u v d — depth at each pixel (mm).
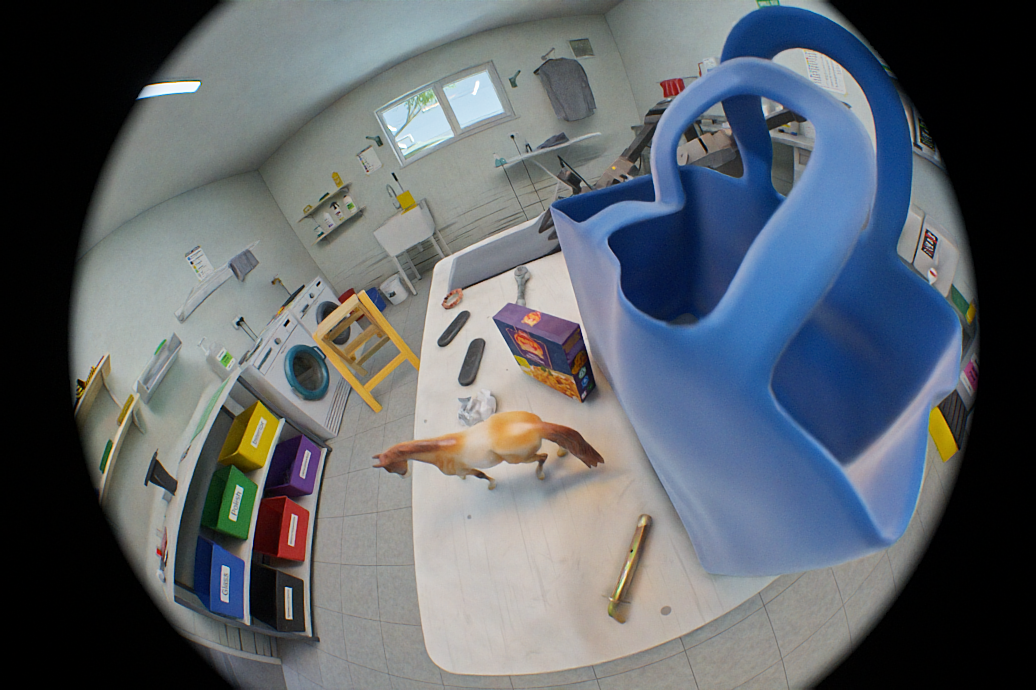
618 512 256
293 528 915
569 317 528
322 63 911
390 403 1689
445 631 189
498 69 1933
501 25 1534
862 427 112
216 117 507
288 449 1421
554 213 261
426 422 457
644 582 187
